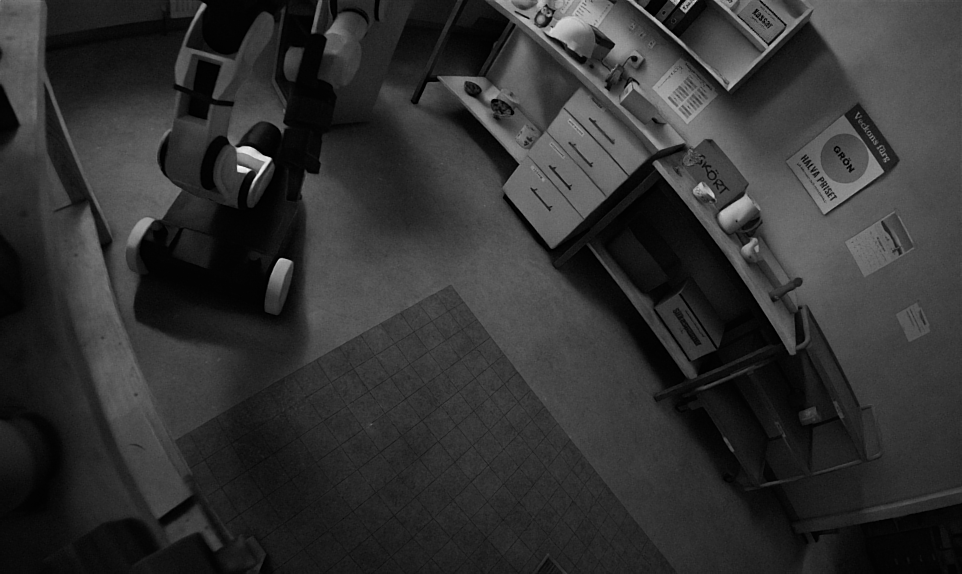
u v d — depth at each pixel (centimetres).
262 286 105.2
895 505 146.4
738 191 148.8
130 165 111.9
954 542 223.9
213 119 65.6
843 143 124.4
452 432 132.3
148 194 112.1
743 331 201.1
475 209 200.2
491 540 117.1
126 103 121.0
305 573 85.1
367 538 99.4
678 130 182.0
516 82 235.5
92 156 103.1
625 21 170.8
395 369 134.0
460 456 128.8
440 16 301.4
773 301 140.4
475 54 322.9
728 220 141.7
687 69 162.7
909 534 244.1
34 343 22.0
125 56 130.3
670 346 184.7
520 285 187.7
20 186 25.6
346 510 101.0
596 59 180.6
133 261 88.8
